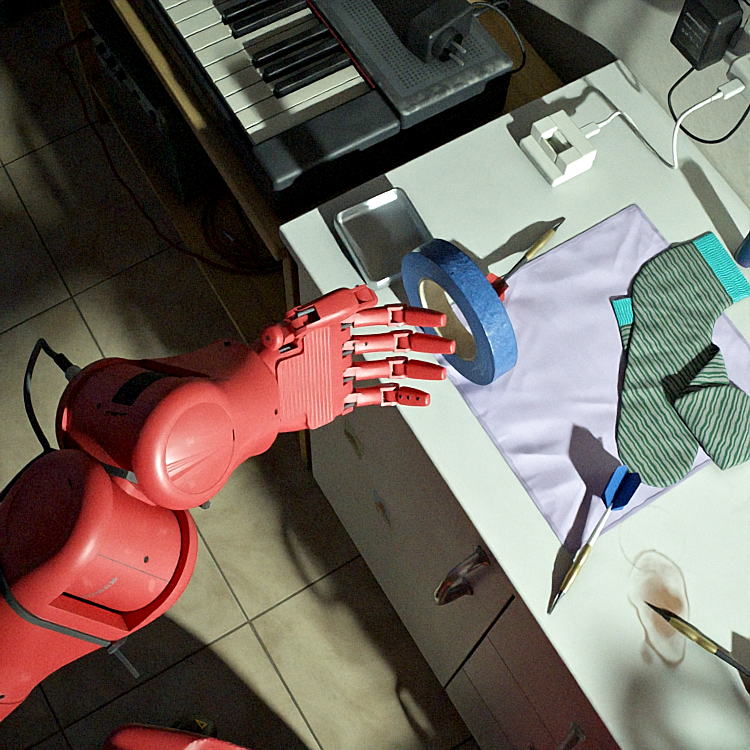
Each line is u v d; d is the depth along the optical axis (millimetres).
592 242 983
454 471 884
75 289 1843
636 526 869
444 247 834
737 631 834
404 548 1254
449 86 1047
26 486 584
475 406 909
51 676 1565
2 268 1856
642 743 795
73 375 633
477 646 1194
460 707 1459
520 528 866
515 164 1017
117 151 1969
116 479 592
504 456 890
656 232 990
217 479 608
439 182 1005
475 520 867
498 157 1020
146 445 567
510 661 1042
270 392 646
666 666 821
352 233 973
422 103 1038
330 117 1035
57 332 1807
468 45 1071
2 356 1784
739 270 974
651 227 992
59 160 1956
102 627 594
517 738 1202
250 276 1717
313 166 1015
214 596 1627
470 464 887
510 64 1065
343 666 1590
